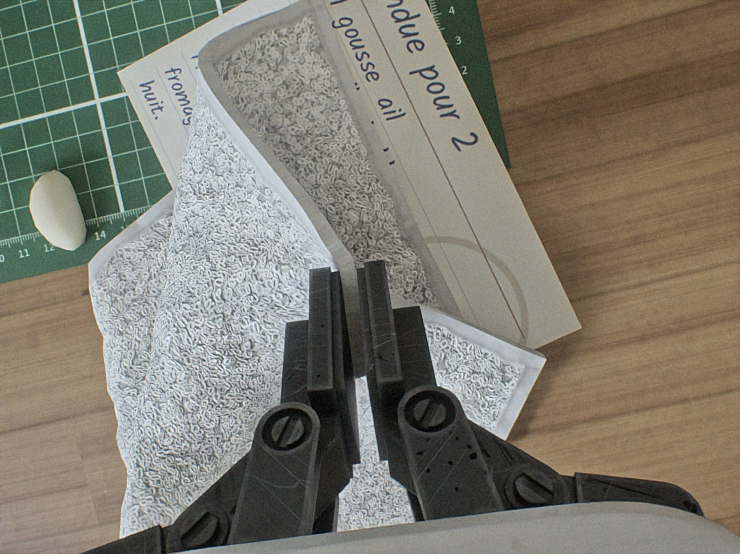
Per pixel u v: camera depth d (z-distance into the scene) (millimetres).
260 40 173
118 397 183
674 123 180
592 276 184
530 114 183
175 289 160
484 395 175
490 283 183
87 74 192
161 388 158
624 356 185
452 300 171
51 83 194
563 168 183
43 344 202
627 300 184
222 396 159
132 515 159
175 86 189
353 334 137
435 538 68
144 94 190
